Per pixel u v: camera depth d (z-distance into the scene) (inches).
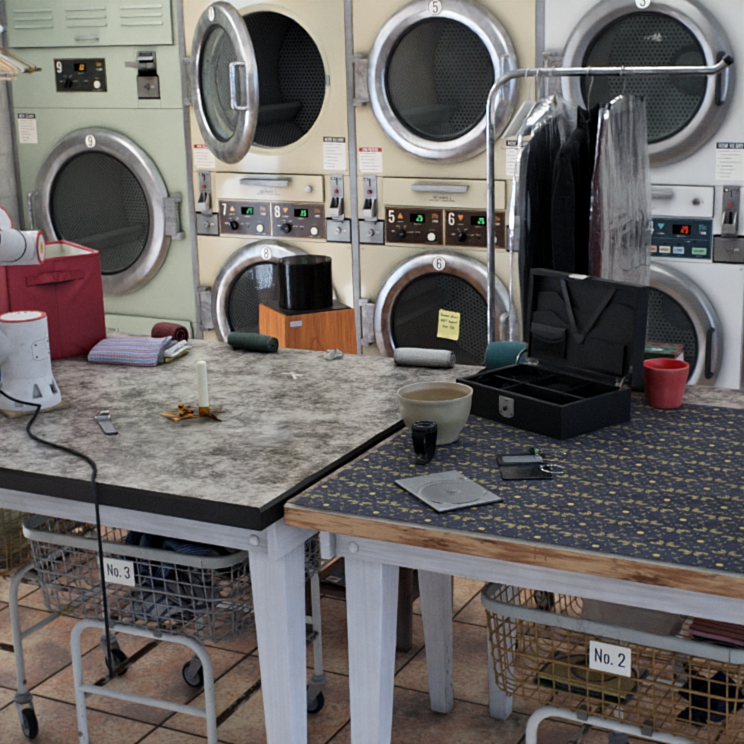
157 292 242.73
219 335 236.41
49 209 247.57
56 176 245.00
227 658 153.15
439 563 99.97
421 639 156.54
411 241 217.17
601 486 101.03
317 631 137.36
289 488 102.17
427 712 139.96
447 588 136.56
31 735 135.84
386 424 117.73
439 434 110.93
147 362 139.86
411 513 96.57
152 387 132.01
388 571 105.42
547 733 135.22
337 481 103.75
